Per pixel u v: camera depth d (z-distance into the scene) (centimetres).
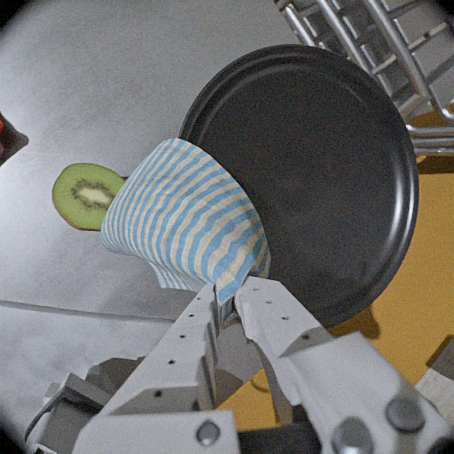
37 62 20.2
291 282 24.3
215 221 12.2
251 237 12.9
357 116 24.5
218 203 13.6
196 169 16.2
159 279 24.4
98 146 22.3
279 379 6.2
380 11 38.7
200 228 11.8
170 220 13.0
